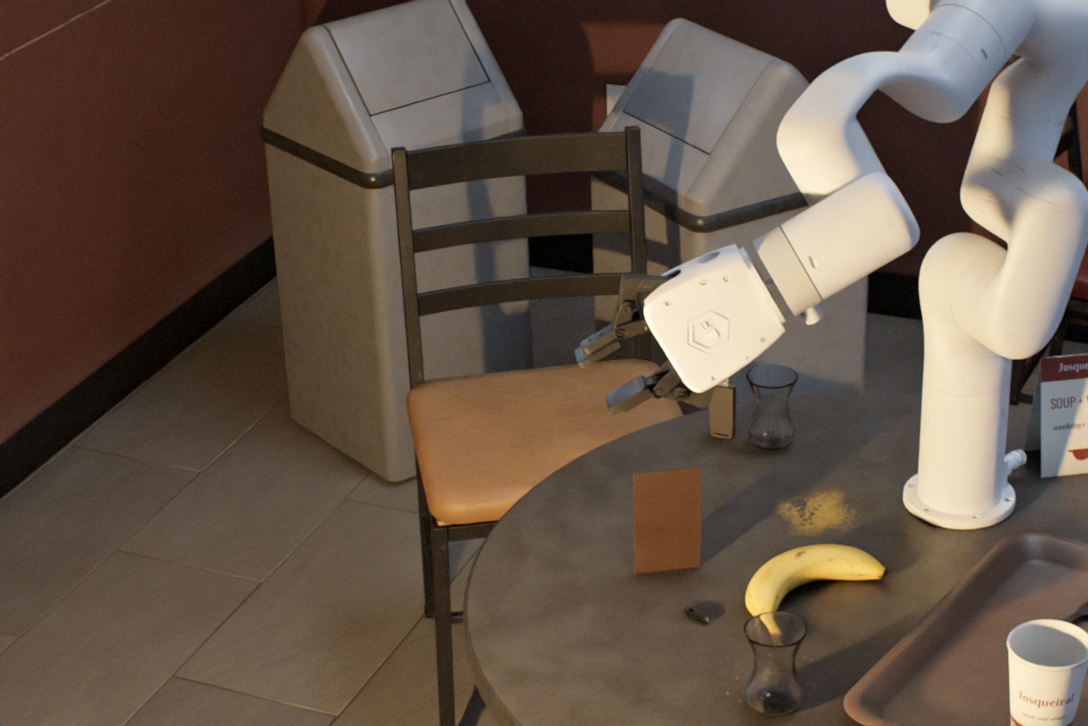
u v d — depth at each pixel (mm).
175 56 4281
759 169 3421
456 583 3608
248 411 4215
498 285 3281
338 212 3748
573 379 3251
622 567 2230
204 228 4493
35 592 3626
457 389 3240
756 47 4358
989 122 2130
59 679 3380
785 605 2150
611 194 3621
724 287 1795
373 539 3749
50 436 4055
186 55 4320
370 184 3635
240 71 4533
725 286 1795
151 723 3264
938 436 2250
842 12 4247
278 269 3997
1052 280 2091
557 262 4773
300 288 3950
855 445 2448
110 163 4120
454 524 2975
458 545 3720
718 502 2344
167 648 3455
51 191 3947
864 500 2334
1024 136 2109
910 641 2042
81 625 3525
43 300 3975
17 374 3930
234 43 4491
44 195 3927
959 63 1899
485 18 4582
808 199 1864
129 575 3666
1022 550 2199
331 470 3984
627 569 2226
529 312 3970
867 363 4298
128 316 4264
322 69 3650
